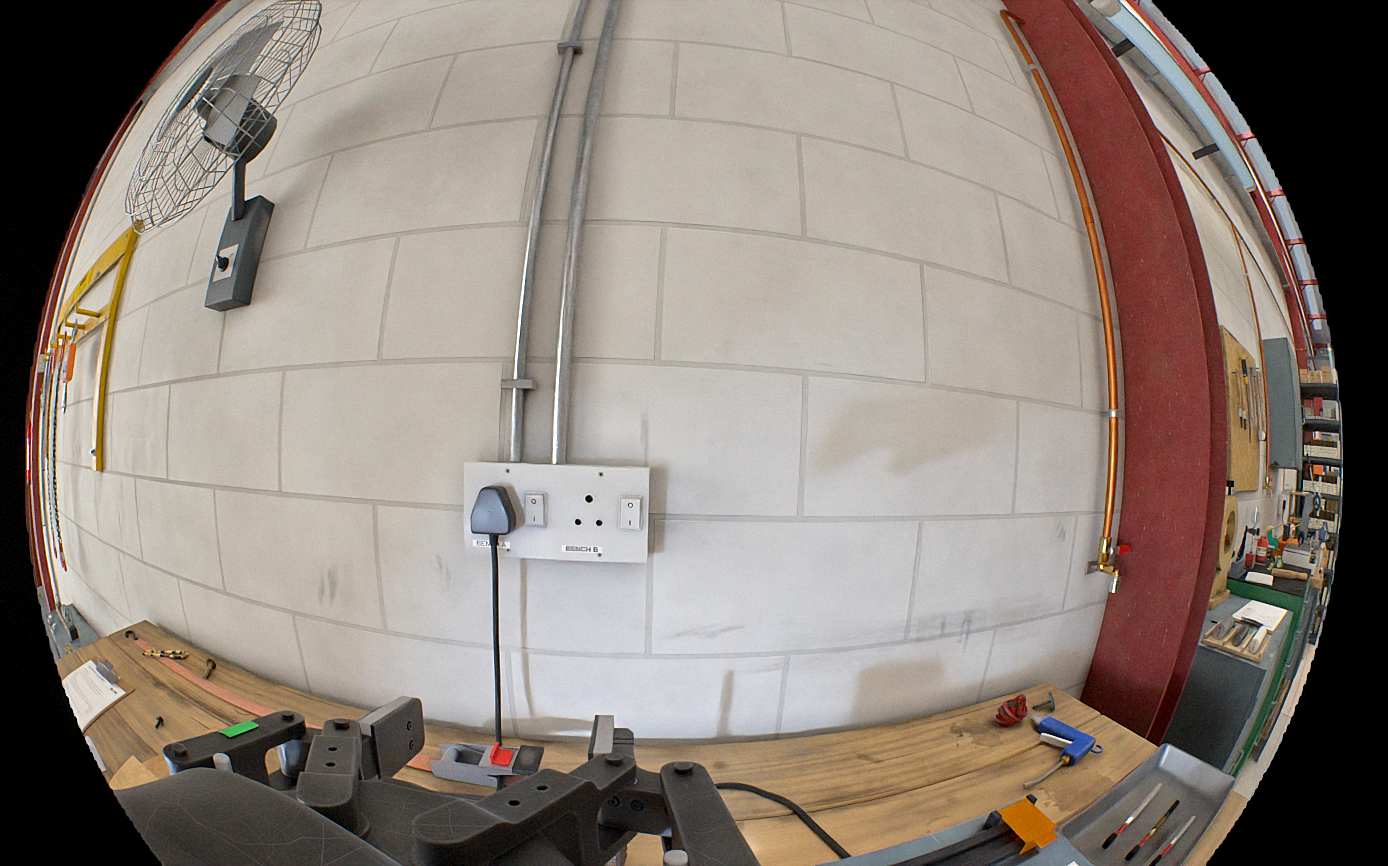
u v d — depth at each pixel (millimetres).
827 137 580
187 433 500
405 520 553
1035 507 638
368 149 515
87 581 432
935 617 627
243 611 526
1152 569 558
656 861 352
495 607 507
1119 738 396
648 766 523
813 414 594
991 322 616
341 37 477
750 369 584
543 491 524
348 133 507
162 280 466
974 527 626
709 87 560
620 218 561
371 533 548
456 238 541
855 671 618
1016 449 629
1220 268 730
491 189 542
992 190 609
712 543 590
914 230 598
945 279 605
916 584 620
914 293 601
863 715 624
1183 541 486
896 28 582
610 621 583
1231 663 367
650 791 95
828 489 601
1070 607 660
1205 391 435
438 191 534
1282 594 380
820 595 607
